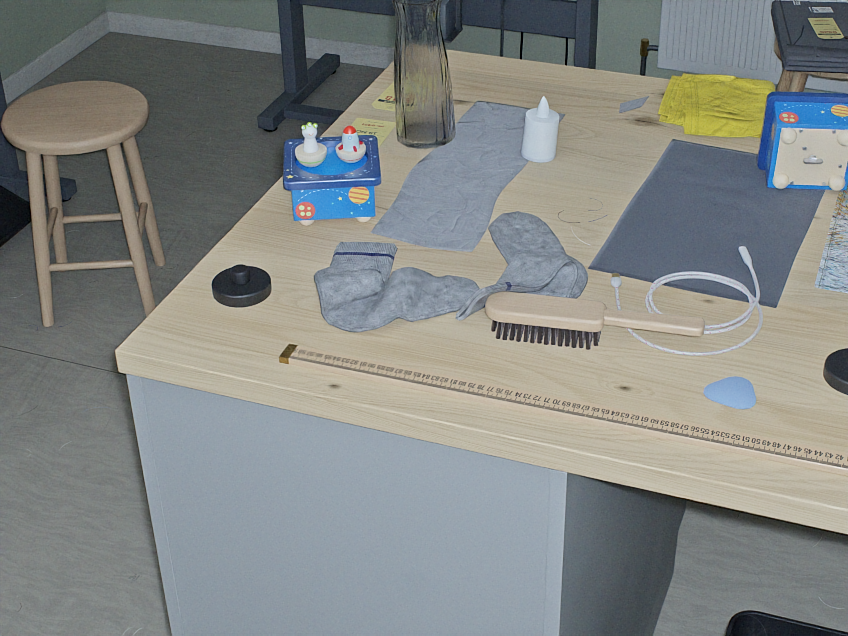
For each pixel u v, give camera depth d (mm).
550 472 1391
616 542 1777
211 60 4399
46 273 3110
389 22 4238
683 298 1584
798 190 1784
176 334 1545
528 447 1384
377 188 1812
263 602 1664
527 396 1426
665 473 1339
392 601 1580
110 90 3109
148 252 3438
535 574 1476
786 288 1597
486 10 3770
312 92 4185
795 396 1429
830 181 1764
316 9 4304
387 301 1543
